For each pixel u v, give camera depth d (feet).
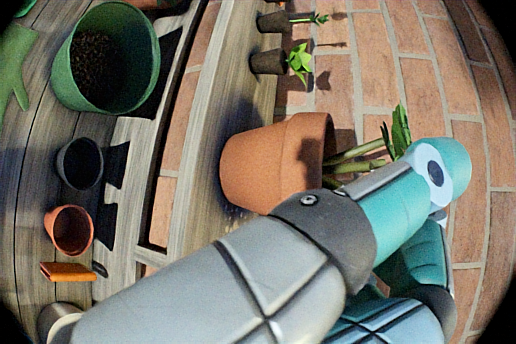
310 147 0.684
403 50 1.158
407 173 0.191
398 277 0.188
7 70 0.845
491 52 0.891
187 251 0.725
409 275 0.170
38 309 1.025
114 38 1.484
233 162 0.829
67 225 1.378
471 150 0.904
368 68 1.226
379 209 0.165
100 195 1.662
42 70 1.112
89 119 1.543
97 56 1.388
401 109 0.684
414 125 1.068
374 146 0.760
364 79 1.224
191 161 0.761
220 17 0.889
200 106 0.800
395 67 1.169
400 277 0.180
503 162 0.801
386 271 0.338
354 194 0.175
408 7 1.187
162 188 1.559
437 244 0.196
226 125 0.906
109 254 1.499
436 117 1.024
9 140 0.958
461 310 0.738
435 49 1.074
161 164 1.615
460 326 0.708
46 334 0.882
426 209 0.183
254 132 0.854
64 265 1.275
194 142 0.773
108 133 1.718
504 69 0.836
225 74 0.879
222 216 0.906
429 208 0.188
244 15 0.980
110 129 1.732
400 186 0.180
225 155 0.857
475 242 0.801
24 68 0.974
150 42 1.504
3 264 0.851
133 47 1.543
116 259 1.462
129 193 1.531
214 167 0.849
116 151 1.688
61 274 1.118
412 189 0.180
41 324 0.952
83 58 1.392
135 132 1.644
